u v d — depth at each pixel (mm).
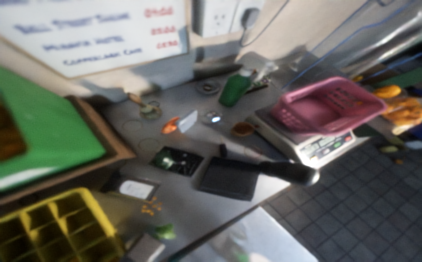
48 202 304
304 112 392
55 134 203
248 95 535
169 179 384
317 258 997
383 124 443
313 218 1102
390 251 1062
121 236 323
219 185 386
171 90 508
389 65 1304
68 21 206
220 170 403
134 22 244
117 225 331
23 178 223
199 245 363
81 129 281
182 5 249
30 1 173
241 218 395
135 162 393
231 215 363
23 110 185
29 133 165
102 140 311
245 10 292
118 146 338
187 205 362
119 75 358
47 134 189
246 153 437
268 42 488
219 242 366
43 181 256
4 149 176
